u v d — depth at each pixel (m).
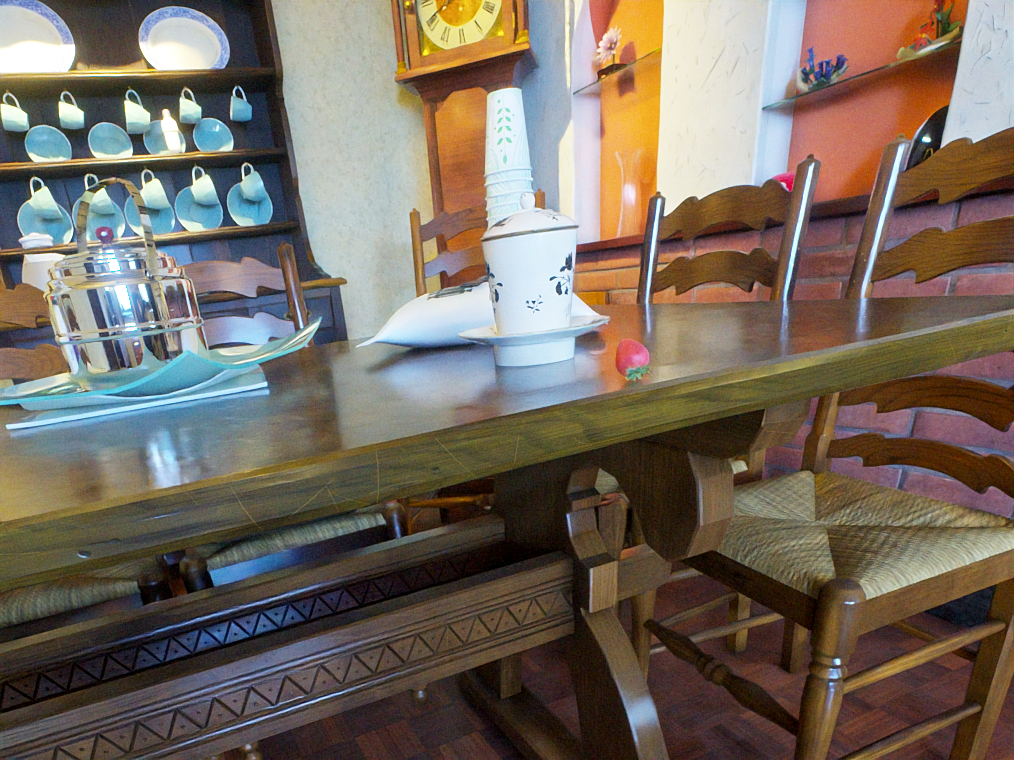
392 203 2.389
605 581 0.824
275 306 1.942
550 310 0.546
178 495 0.325
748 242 1.611
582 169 2.178
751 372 0.443
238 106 1.957
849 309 0.666
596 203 2.244
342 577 0.932
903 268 0.947
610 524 0.853
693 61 1.640
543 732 1.122
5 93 1.758
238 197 2.150
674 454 0.610
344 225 2.352
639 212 2.094
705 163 1.687
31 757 0.658
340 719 1.365
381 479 0.359
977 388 0.882
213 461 0.369
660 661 1.413
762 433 0.510
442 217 1.973
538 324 0.551
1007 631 0.882
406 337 0.772
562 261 0.530
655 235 1.327
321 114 2.191
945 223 1.221
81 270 0.614
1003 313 0.524
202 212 2.121
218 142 2.067
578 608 0.859
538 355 0.559
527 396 0.432
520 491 0.923
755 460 1.198
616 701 0.832
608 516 0.847
